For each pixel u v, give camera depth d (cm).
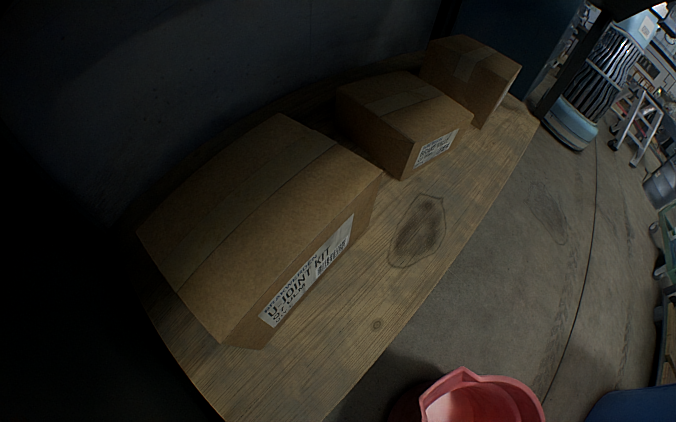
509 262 76.3
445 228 50.2
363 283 43.6
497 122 71.3
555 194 95.6
